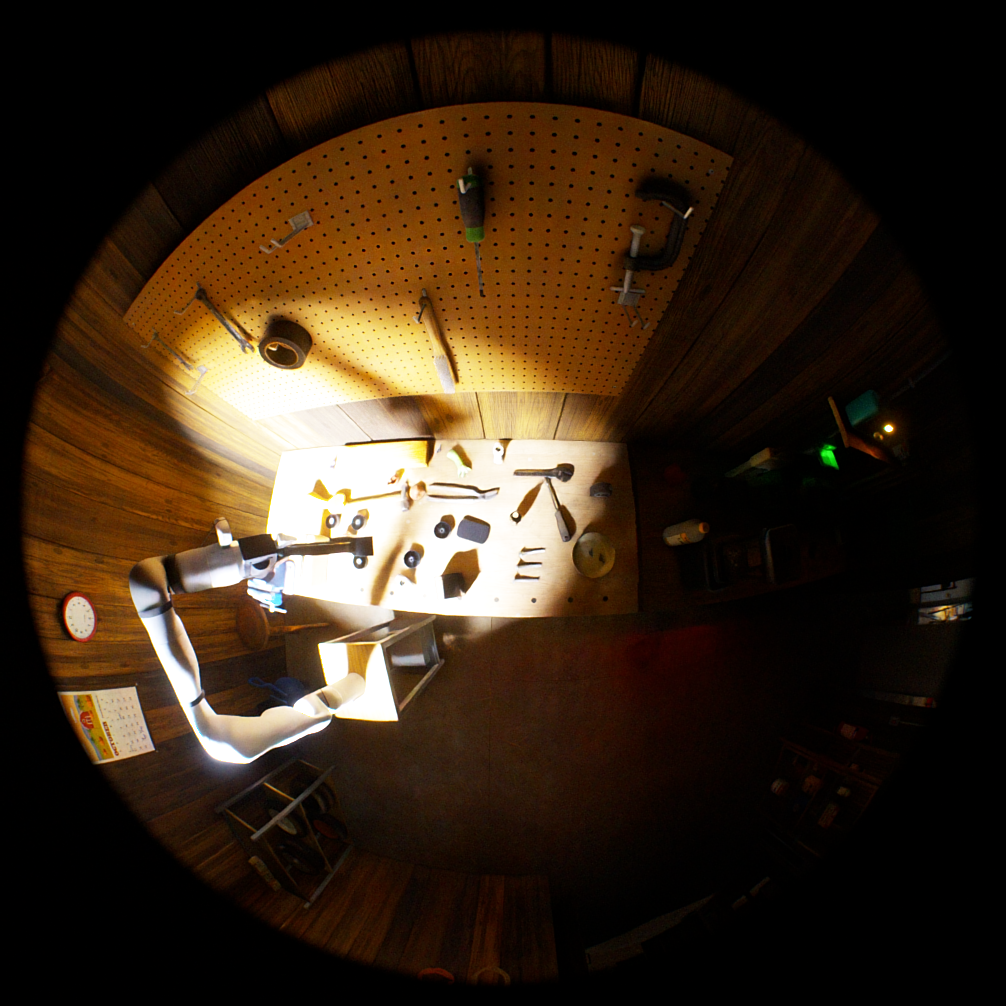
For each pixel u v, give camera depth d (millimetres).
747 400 599
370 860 977
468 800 1332
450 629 1666
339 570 902
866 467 746
